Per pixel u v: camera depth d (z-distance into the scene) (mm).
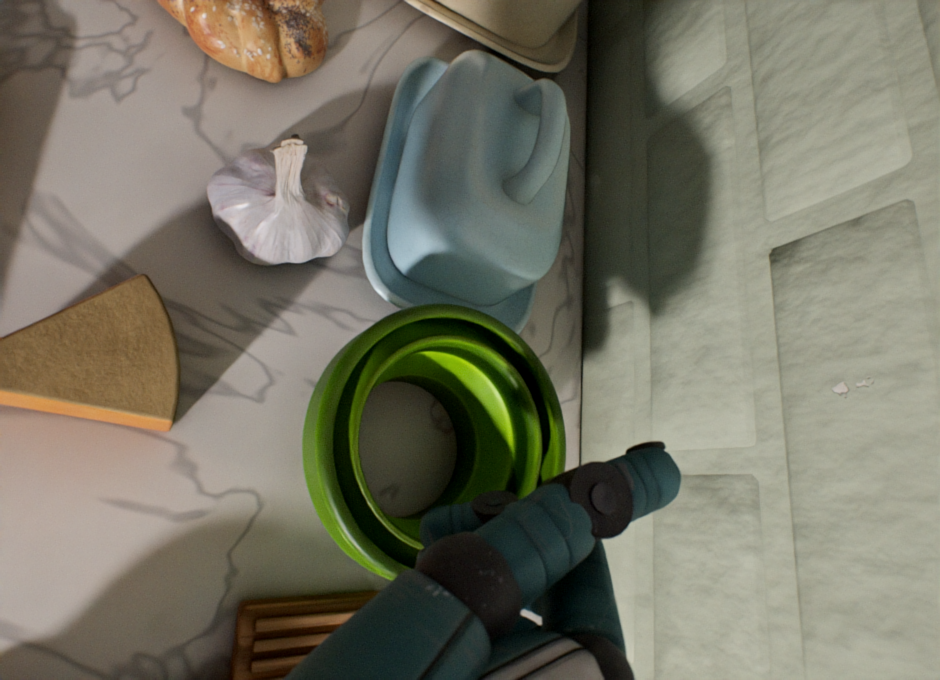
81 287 215
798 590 218
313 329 263
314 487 196
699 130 313
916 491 190
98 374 175
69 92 226
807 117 254
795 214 253
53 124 220
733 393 260
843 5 250
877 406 206
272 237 224
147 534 211
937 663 175
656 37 363
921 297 200
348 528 188
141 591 206
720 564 248
